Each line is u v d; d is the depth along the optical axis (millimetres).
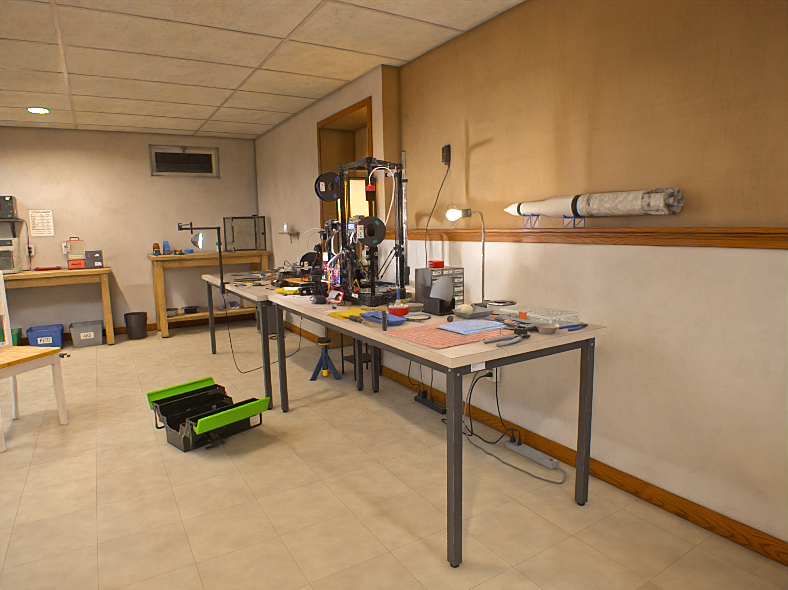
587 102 2232
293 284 3482
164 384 3700
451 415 1555
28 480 2237
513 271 2535
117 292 5535
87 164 5244
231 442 2659
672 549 1672
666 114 1925
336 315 2196
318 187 3333
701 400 1765
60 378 2888
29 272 4790
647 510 1917
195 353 4641
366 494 2111
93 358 4510
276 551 1734
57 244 5175
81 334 4940
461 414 1563
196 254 5473
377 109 3546
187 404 2799
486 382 2794
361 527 1872
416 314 2195
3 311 2897
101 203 5357
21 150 4911
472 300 2836
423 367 3336
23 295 5055
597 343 2136
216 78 3647
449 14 2641
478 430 2753
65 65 3177
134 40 2838
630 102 2052
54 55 2993
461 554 1631
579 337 1789
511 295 2563
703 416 1763
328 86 3965
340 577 1596
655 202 1865
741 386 1642
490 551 1710
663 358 1880
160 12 2487
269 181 5804
